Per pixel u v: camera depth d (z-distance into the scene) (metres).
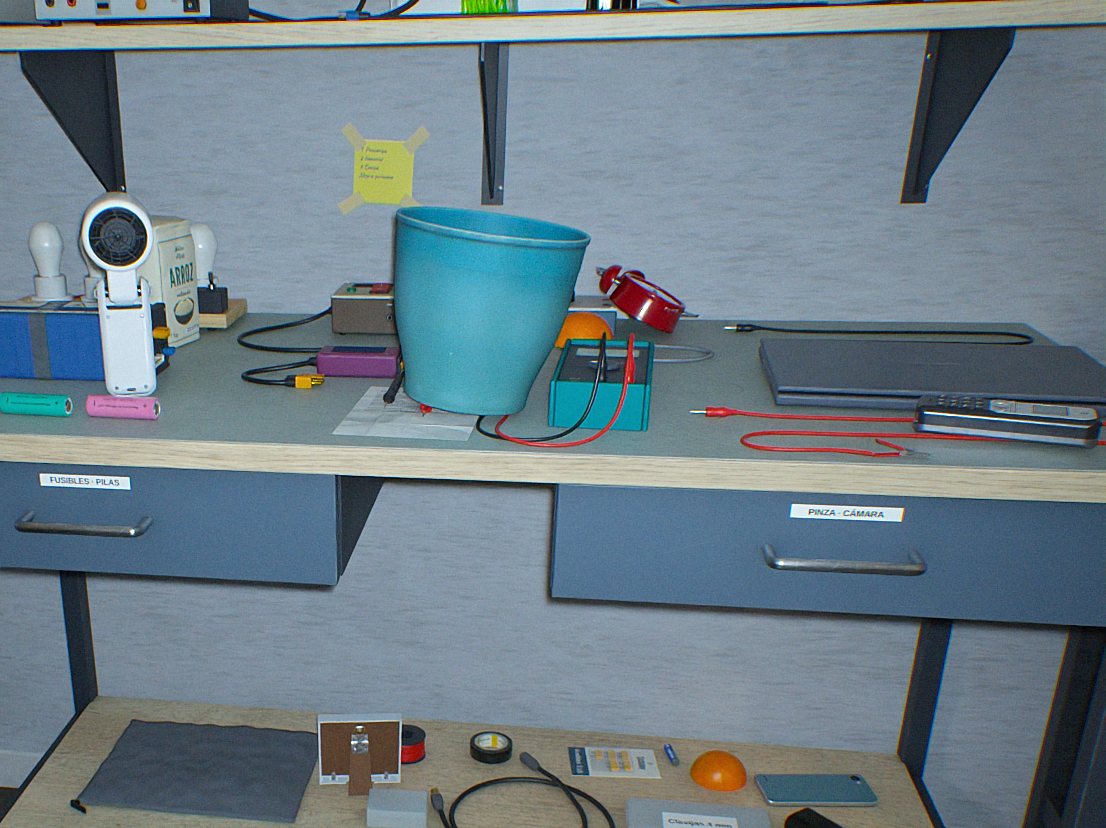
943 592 1.081
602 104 1.515
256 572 1.191
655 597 1.130
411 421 1.179
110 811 1.643
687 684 1.796
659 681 1.802
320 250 1.644
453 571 1.791
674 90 1.496
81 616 1.862
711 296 1.580
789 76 1.469
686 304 1.589
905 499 1.056
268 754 1.759
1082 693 1.632
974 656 1.705
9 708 2.026
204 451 1.139
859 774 1.680
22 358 1.348
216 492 1.166
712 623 1.753
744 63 1.472
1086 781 1.146
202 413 1.222
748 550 1.097
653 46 1.481
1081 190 1.463
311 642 1.878
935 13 1.162
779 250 1.545
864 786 1.653
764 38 1.458
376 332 1.530
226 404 1.251
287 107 1.581
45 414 1.216
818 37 1.448
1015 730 1.736
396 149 1.576
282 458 1.128
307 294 1.670
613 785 1.679
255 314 1.677
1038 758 1.747
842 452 1.057
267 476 1.150
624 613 1.770
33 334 1.334
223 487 1.162
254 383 1.329
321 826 1.602
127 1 1.296
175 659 1.933
